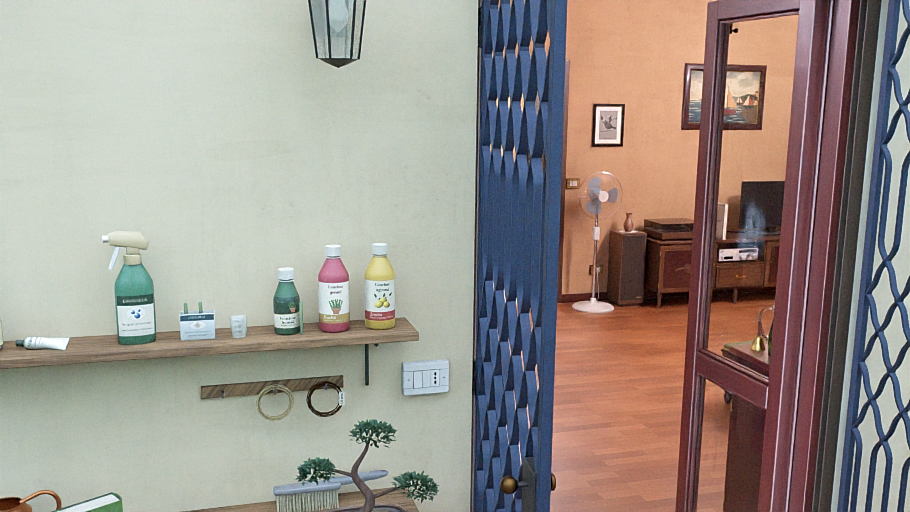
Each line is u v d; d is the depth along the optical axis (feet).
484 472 7.176
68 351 6.019
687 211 26.536
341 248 6.841
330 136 6.657
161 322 6.556
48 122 6.089
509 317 6.239
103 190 6.271
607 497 13.253
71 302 6.350
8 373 6.317
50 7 5.962
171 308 6.558
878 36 8.151
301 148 6.612
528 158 26.867
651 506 12.977
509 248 6.310
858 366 8.449
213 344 6.231
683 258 25.052
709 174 10.380
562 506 12.942
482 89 6.887
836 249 8.735
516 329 6.038
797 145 8.835
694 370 10.829
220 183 6.492
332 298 6.506
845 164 8.413
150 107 6.258
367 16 6.571
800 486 9.259
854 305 8.598
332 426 7.091
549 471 5.528
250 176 6.544
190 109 6.337
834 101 8.523
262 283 6.717
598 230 24.813
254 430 6.913
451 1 6.729
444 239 7.067
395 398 7.201
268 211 6.629
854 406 8.526
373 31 6.604
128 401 6.595
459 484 7.513
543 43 5.428
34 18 5.946
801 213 8.914
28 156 6.093
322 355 6.957
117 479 6.679
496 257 6.683
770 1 9.129
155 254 6.454
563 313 24.598
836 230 8.692
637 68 25.207
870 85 8.230
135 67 6.182
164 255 6.473
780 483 9.480
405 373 7.096
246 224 6.601
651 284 25.368
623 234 25.022
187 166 6.404
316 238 6.771
